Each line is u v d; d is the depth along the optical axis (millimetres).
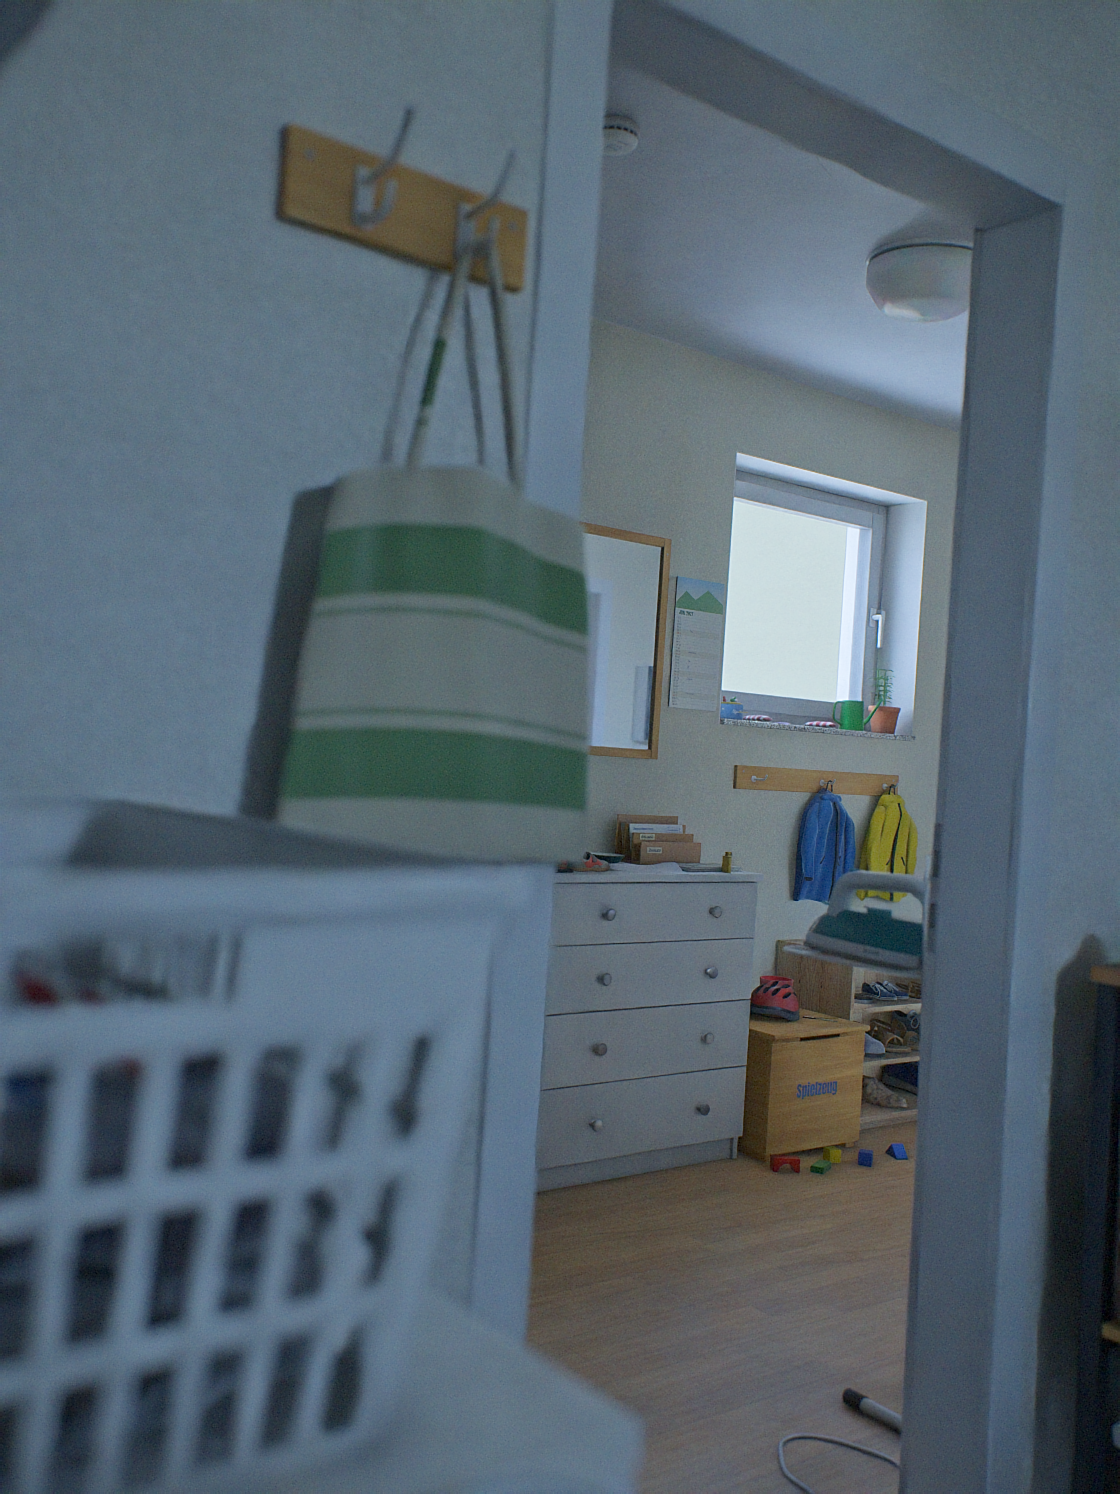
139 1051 533
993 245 2029
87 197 1128
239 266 1208
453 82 1336
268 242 1224
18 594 1103
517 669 1337
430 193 1303
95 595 1140
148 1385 582
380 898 576
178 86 1171
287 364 1239
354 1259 849
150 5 1155
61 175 1115
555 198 1404
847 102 1681
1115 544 2069
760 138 2950
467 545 1285
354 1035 589
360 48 1274
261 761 1235
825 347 4354
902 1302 3104
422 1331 752
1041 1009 1990
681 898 3938
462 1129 1381
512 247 1362
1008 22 1863
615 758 4300
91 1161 573
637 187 3236
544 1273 3128
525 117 1389
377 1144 1322
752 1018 4336
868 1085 4776
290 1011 569
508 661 1329
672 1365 2702
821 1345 2843
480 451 1368
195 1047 546
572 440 1427
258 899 543
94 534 1138
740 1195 3785
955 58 1799
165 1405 605
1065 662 2000
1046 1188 2010
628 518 4301
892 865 5019
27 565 1107
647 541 4322
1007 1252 1941
